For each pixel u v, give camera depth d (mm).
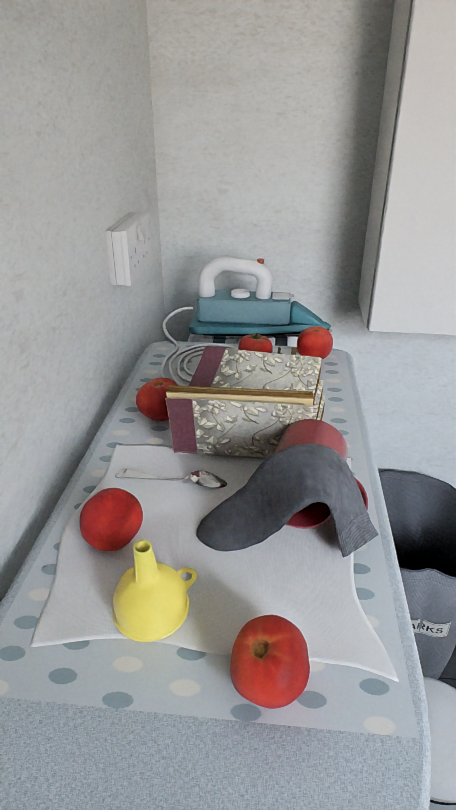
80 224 727
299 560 550
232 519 575
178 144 1097
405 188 921
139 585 465
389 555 557
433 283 997
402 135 882
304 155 1085
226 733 403
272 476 547
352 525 553
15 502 584
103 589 517
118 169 877
